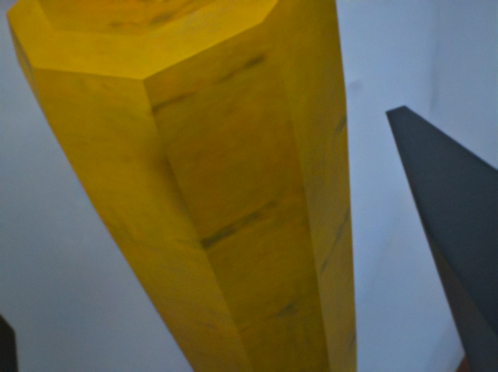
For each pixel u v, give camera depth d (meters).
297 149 0.089
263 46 0.081
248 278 0.099
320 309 0.110
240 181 0.088
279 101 0.084
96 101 0.081
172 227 0.091
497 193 0.053
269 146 0.087
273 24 0.081
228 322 0.104
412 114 0.064
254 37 0.080
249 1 0.080
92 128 0.084
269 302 0.104
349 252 0.116
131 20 0.081
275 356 0.112
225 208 0.090
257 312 0.104
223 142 0.084
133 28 0.080
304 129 0.090
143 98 0.078
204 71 0.079
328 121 0.096
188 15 0.079
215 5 0.080
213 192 0.088
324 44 0.090
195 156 0.084
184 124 0.081
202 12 0.079
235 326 0.104
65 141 0.087
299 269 0.103
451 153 0.058
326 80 0.093
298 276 0.103
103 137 0.084
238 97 0.082
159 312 0.110
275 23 0.081
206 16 0.079
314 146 0.093
